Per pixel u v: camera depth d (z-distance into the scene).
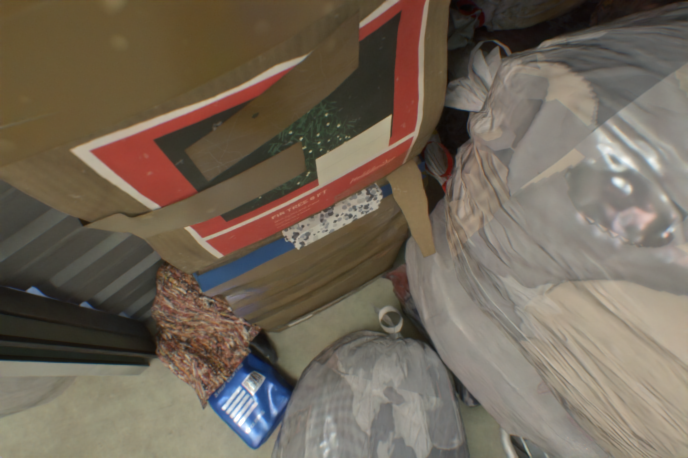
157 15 0.179
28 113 0.192
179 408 1.030
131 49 0.187
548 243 0.316
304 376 0.866
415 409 0.774
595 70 0.283
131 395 1.048
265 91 0.249
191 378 1.002
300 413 0.796
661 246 0.257
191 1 0.181
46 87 0.185
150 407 1.034
